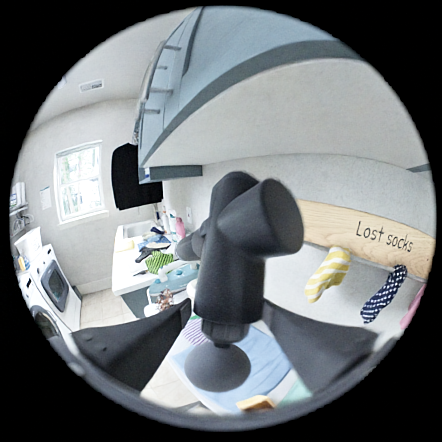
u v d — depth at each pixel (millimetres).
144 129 339
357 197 203
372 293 157
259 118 129
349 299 223
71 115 446
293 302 399
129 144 868
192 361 64
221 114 122
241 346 286
